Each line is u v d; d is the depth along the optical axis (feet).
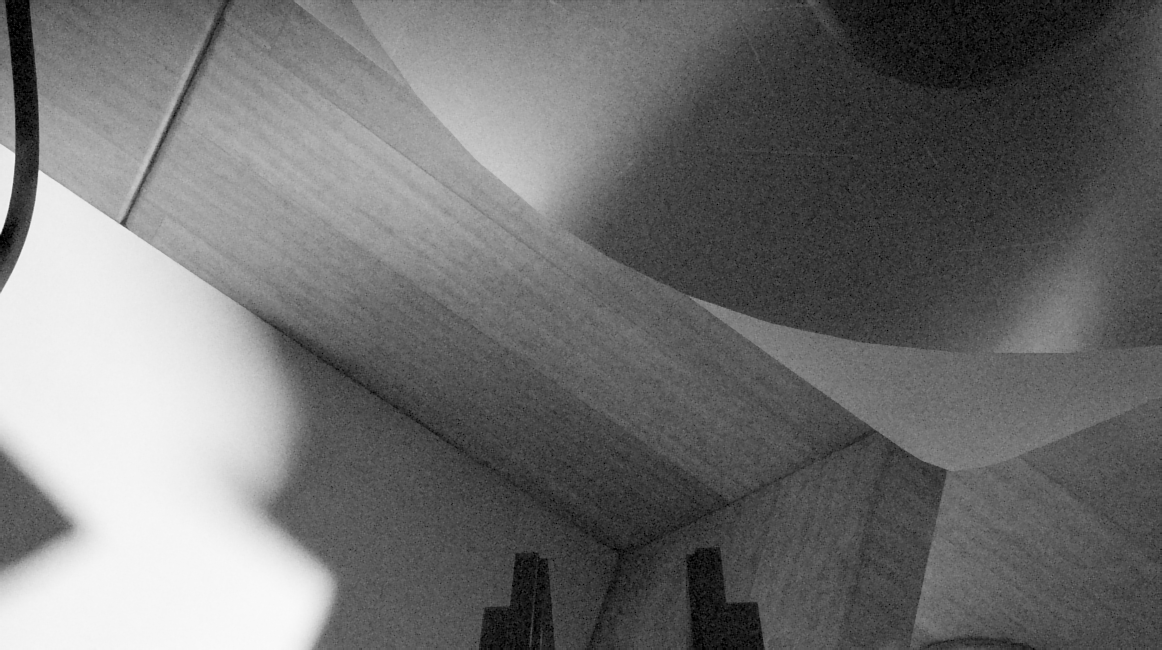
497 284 1.243
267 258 1.345
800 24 0.412
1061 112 0.408
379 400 1.474
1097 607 1.319
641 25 0.436
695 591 0.853
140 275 1.384
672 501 1.433
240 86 1.159
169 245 1.391
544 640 0.864
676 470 1.383
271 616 1.332
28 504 1.254
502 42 0.469
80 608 1.245
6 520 1.239
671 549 1.452
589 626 1.511
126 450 1.316
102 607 1.255
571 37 0.453
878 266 0.490
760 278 0.519
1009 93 0.407
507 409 1.404
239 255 1.359
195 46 1.141
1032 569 1.306
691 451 1.346
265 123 1.184
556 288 1.217
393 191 1.192
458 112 0.508
